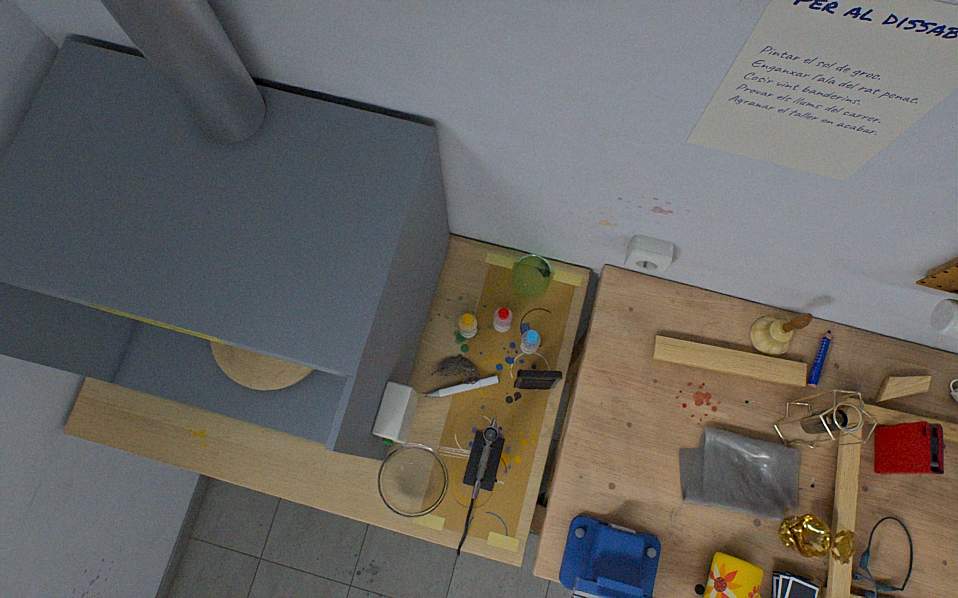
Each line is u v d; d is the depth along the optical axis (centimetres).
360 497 125.2
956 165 74.3
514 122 91.2
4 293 97.9
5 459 118.1
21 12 97.9
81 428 128.7
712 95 74.2
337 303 87.3
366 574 200.5
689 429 123.7
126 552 168.9
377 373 98.3
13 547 126.2
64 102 95.5
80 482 141.9
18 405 117.8
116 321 126.9
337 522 204.6
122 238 89.8
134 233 90.0
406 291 104.6
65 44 98.2
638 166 93.5
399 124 94.5
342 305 87.2
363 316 86.8
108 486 153.0
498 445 127.1
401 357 115.8
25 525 127.9
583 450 122.7
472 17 72.5
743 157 84.2
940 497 120.4
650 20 65.7
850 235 95.7
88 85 96.3
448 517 124.2
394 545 202.8
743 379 126.3
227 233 90.0
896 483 121.1
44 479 130.0
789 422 117.6
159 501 179.7
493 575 200.5
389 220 90.4
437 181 106.8
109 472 152.0
